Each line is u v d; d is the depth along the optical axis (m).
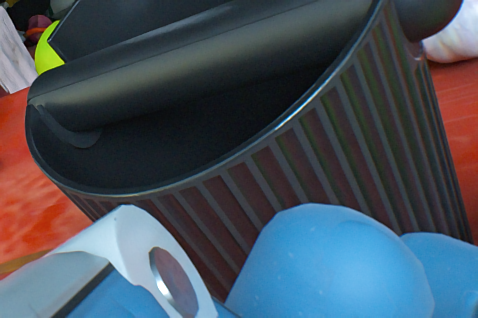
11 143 0.535
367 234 0.067
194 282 0.061
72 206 0.380
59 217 0.378
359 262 0.065
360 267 0.064
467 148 0.237
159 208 0.156
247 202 0.148
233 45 0.178
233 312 0.069
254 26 0.173
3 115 0.614
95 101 0.214
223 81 0.186
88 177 0.229
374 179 0.151
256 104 0.265
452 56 0.269
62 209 0.384
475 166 0.228
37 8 2.410
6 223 0.413
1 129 0.582
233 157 0.141
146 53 0.199
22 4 2.336
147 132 0.263
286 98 0.258
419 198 0.162
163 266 0.056
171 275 0.057
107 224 0.055
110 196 0.162
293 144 0.142
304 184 0.147
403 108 0.153
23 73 1.226
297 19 0.165
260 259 0.073
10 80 1.185
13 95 0.652
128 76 0.203
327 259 0.066
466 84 0.267
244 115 0.268
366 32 0.139
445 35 0.264
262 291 0.071
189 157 0.270
